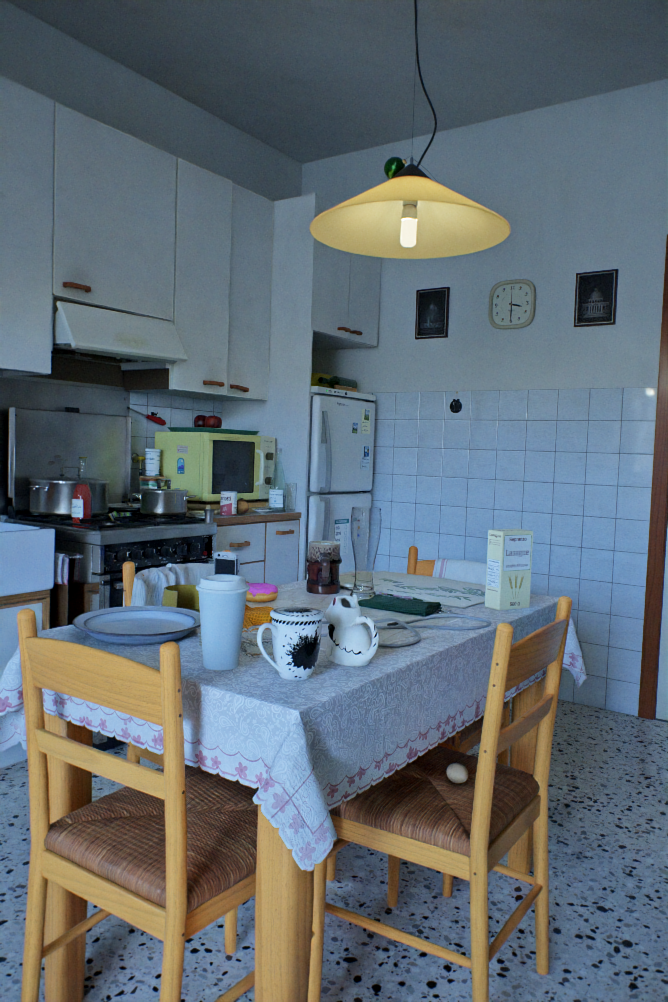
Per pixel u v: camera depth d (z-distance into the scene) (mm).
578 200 3585
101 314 2956
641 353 3445
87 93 3261
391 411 4186
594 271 3533
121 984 1637
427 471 4071
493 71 3343
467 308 3921
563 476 3655
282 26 3048
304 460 3746
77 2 2932
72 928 1493
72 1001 1560
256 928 1222
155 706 1181
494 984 1678
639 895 2044
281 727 1145
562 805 2563
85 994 1604
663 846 2312
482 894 1413
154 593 2028
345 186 4325
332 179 4374
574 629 2119
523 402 3758
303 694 1207
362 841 1546
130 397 3543
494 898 2007
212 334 3487
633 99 3434
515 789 1638
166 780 1179
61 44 3145
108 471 3412
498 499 3847
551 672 1682
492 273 3839
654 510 3419
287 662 1265
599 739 3187
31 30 3032
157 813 1465
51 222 2789
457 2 2846
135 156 3083
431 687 1480
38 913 1396
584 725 3350
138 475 3611
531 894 1663
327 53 3242
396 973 1703
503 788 1630
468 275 3913
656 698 3459
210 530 3156
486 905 1418
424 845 1476
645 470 3442
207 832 1391
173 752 1170
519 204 3749
